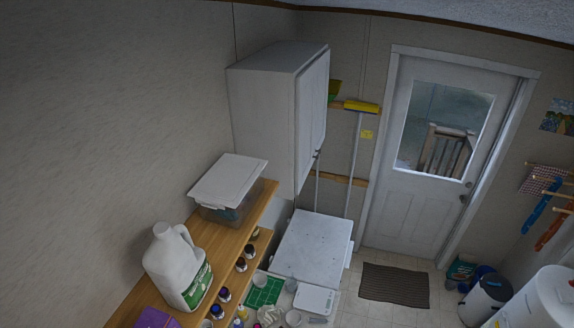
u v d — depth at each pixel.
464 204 2.172
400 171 2.210
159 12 0.630
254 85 1.007
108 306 0.629
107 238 0.611
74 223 0.514
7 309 0.379
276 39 1.428
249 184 0.918
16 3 0.324
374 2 1.023
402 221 2.510
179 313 0.666
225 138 1.128
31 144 0.402
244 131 1.147
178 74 0.767
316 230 1.979
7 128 0.357
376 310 2.275
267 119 1.077
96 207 0.569
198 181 0.929
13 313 0.389
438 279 2.493
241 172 0.968
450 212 2.266
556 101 1.397
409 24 1.489
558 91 1.363
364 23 1.574
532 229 1.936
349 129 2.040
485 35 1.365
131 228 0.692
